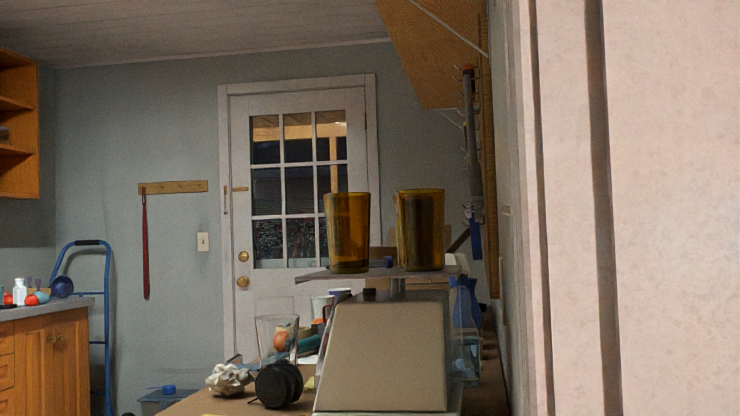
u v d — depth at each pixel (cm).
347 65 384.9
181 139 399.3
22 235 379.7
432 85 233.4
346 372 103.6
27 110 347.4
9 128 348.6
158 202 400.2
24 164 346.5
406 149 377.8
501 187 113.7
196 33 360.2
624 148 38.9
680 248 39.3
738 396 38.5
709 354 38.8
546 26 40.9
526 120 41.4
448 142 374.2
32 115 346.8
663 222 38.4
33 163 345.8
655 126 38.7
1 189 348.1
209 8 322.8
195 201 396.6
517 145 42.0
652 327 38.3
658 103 38.7
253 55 394.1
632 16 39.1
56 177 411.3
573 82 40.6
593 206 40.1
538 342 40.8
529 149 41.3
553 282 40.3
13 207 373.4
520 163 41.6
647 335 38.3
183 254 396.6
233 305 390.1
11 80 349.5
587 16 40.6
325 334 106.4
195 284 394.7
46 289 322.8
